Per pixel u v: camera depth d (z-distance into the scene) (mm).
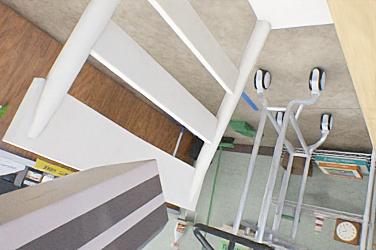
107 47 373
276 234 1430
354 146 2250
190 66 1866
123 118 2598
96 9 347
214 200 3019
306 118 2054
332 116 1908
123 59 395
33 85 328
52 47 2091
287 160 2405
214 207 2984
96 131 397
